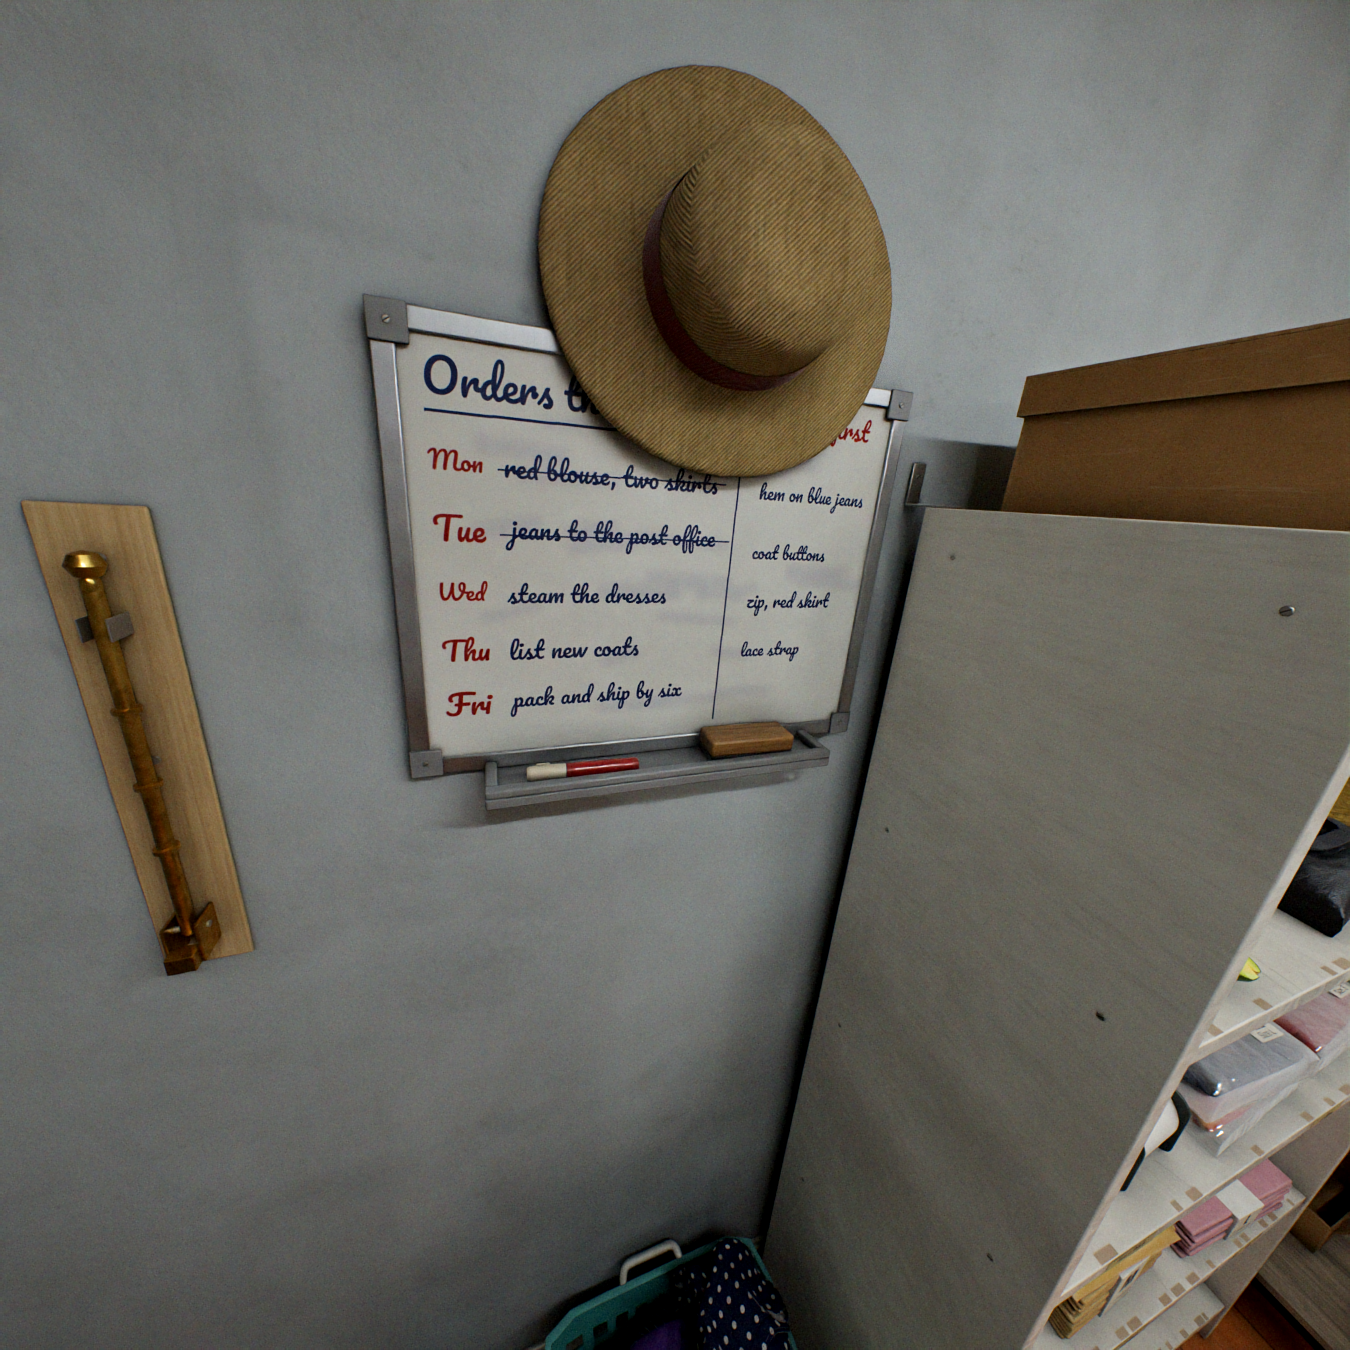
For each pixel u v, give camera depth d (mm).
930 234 524
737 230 353
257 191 353
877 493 592
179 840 462
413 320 395
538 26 375
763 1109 942
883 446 575
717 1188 976
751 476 511
